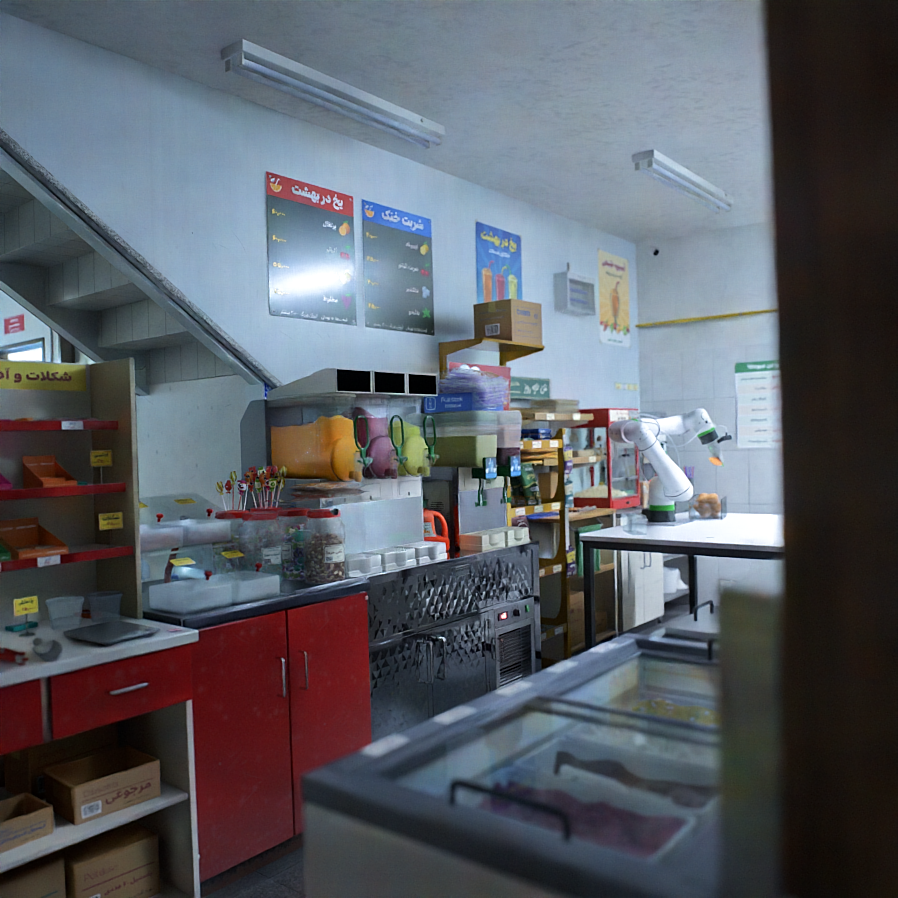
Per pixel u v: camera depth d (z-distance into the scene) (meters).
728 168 4.840
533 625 3.994
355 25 3.051
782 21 0.770
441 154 4.487
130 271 3.256
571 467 4.668
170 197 3.377
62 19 2.921
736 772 0.812
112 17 2.924
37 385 2.438
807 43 0.757
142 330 3.833
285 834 2.628
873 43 0.722
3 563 2.142
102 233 3.125
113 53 3.183
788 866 0.785
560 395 5.767
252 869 2.597
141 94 3.277
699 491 6.447
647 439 4.326
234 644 2.491
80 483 2.426
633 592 5.448
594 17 3.038
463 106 3.840
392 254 4.425
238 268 3.641
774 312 0.783
